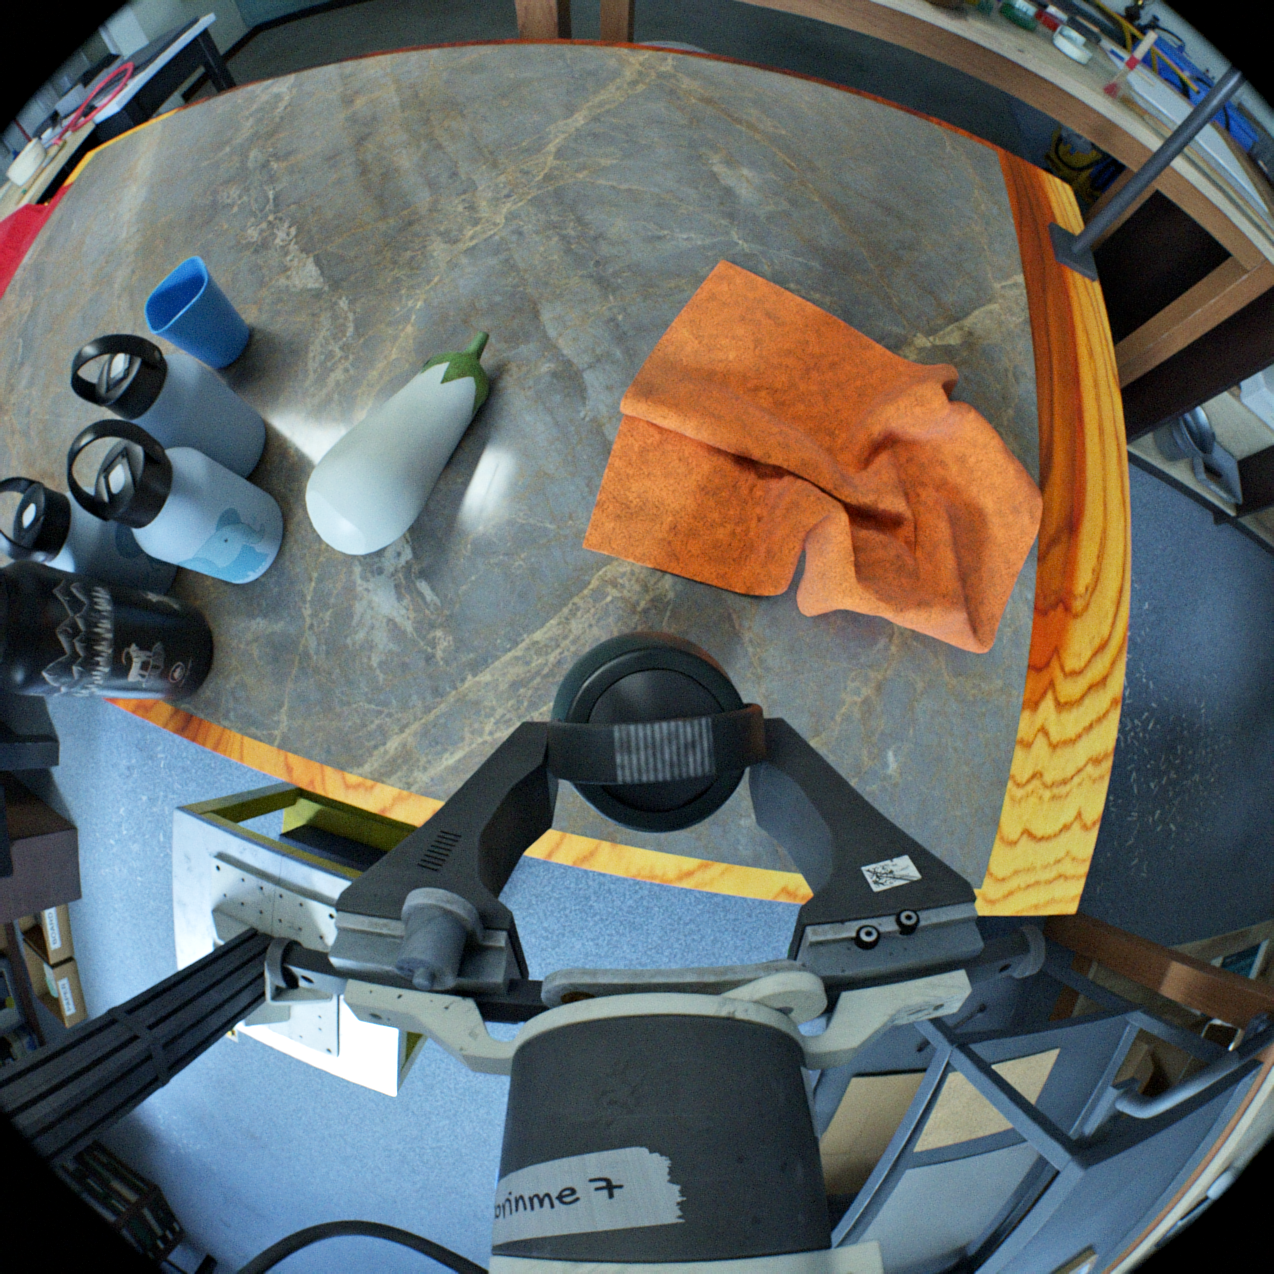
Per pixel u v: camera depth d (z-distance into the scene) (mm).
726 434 398
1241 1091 274
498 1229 56
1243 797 1170
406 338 427
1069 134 1085
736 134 466
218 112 464
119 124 549
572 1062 79
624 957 1080
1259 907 1132
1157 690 1187
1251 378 716
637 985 95
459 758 396
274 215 439
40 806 988
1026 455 439
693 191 453
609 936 1084
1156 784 1161
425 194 444
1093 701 422
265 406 417
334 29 1371
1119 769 1160
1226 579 1238
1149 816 1151
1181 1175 261
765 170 461
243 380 419
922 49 490
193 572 400
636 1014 85
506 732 399
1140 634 1199
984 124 1392
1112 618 430
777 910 1102
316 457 414
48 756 998
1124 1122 315
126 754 1065
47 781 1034
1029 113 1437
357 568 406
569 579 412
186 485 287
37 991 832
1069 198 492
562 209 446
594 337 432
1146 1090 773
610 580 413
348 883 626
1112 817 1147
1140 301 1003
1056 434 446
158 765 1069
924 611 372
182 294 351
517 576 410
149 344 255
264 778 1083
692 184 454
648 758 138
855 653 414
